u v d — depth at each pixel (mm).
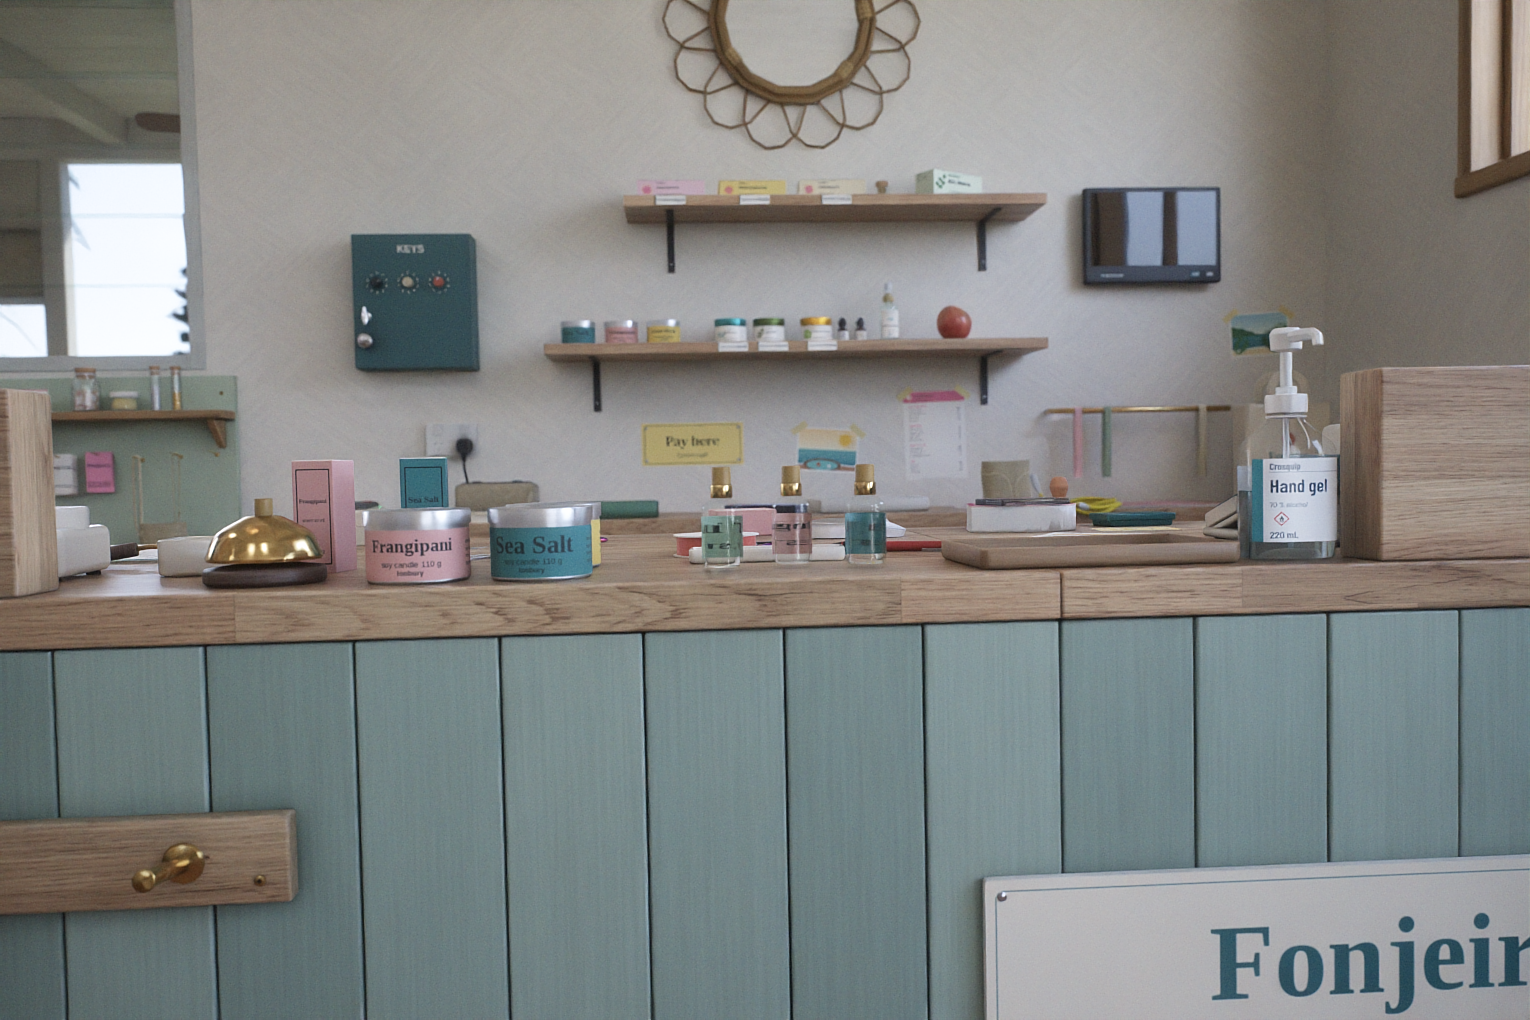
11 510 813
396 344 2688
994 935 860
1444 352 2474
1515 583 883
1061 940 863
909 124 2836
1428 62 2507
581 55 2777
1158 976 869
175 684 822
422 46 2751
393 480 2785
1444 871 881
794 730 853
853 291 2842
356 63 2743
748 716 851
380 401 2776
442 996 843
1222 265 2901
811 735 854
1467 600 880
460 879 841
